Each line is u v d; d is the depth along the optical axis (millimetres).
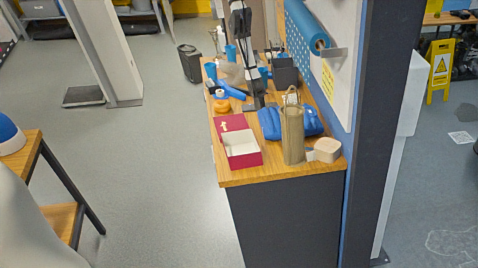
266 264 2045
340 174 1673
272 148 1684
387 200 2013
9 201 855
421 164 3158
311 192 1710
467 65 4382
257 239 1860
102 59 3299
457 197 2893
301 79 2146
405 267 2410
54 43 4449
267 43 3194
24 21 4447
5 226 878
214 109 1852
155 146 3166
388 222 2678
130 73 3451
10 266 968
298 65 1574
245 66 1770
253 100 1865
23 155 1732
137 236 2487
